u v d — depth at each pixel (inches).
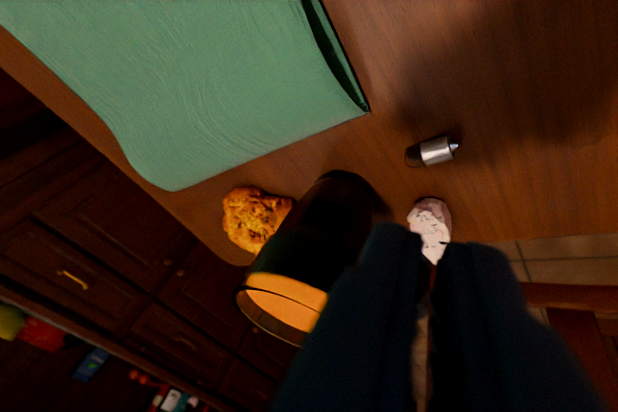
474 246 2.10
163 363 47.04
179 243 52.49
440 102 6.38
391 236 2.15
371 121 7.33
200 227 15.40
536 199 7.17
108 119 11.06
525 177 6.87
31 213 38.99
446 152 6.49
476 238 8.79
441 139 6.57
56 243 39.60
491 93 5.89
